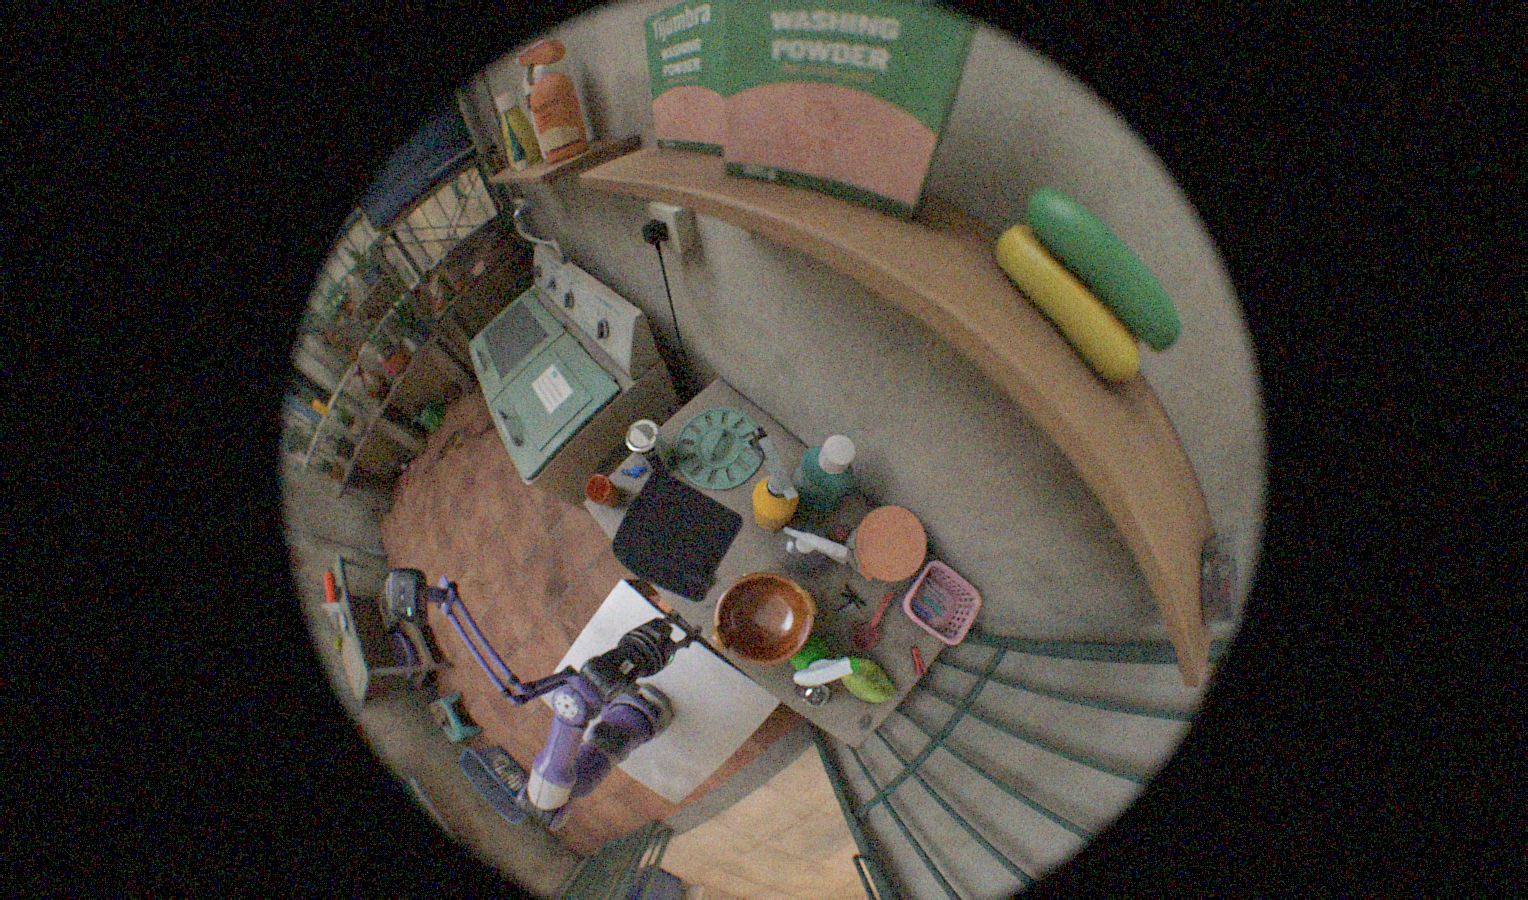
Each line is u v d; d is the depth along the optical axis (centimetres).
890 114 7.5
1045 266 9.2
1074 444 9.5
